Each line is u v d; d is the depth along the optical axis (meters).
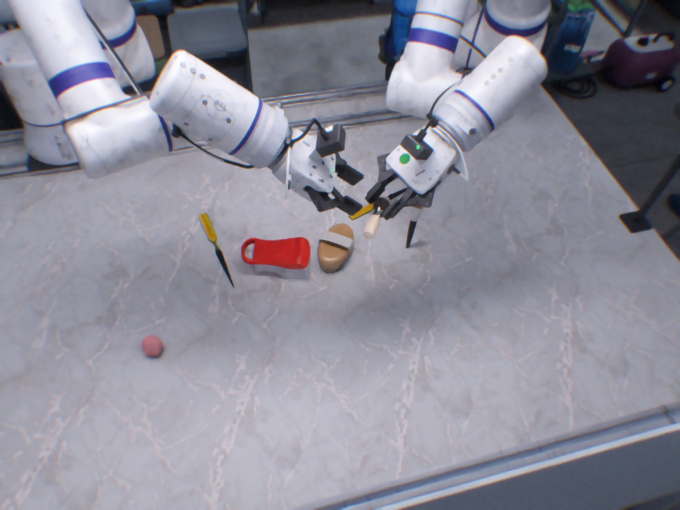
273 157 0.873
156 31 2.311
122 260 1.325
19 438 1.067
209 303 1.264
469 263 1.364
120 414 1.103
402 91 1.095
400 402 1.143
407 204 1.001
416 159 0.928
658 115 3.053
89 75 0.851
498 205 1.485
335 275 1.326
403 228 1.422
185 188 1.472
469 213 1.463
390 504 0.488
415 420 1.121
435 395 1.155
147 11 3.205
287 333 1.227
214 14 2.407
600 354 1.230
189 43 2.266
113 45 1.296
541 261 1.378
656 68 3.051
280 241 1.318
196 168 1.518
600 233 1.441
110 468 1.041
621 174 2.761
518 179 1.547
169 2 3.255
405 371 1.185
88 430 1.081
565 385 1.182
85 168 0.866
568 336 1.253
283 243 1.315
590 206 1.497
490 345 1.231
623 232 1.447
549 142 1.645
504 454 0.517
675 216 2.606
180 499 1.014
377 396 1.148
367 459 1.071
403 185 1.514
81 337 1.199
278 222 1.416
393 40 3.052
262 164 0.883
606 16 3.650
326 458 1.069
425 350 1.217
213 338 1.212
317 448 1.080
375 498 0.493
